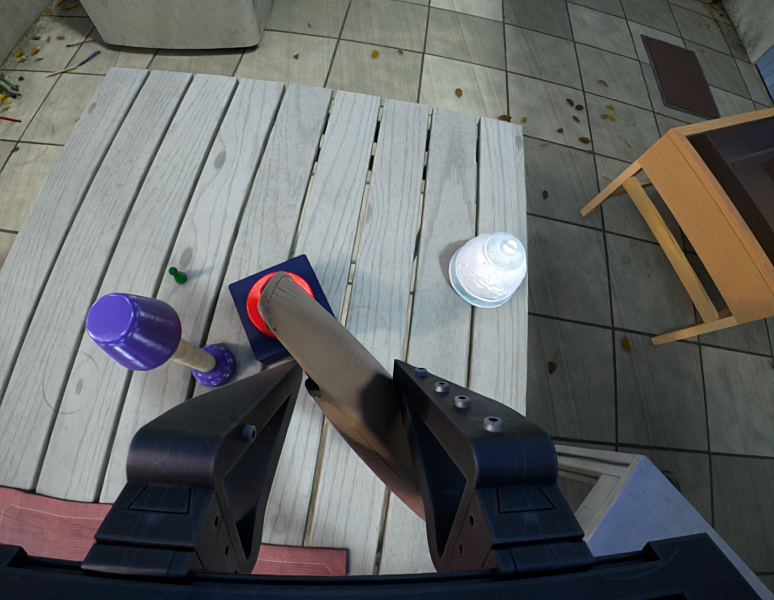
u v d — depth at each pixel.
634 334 1.161
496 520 0.062
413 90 1.408
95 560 0.051
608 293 1.198
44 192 0.364
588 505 0.419
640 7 1.824
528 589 0.052
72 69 1.328
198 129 0.403
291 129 0.412
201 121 0.407
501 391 0.339
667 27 1.789
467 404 0.089
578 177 1.345
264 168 0.392
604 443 1.042
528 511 0.064
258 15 1.308
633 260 1.251
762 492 1.025
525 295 0.371
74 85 1.300
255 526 0.091
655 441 1.054
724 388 1.128
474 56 1.510
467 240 0.385
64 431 0.294
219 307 0.341
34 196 1.136
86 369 0.313
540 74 1.516
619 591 0.051
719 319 0.904
